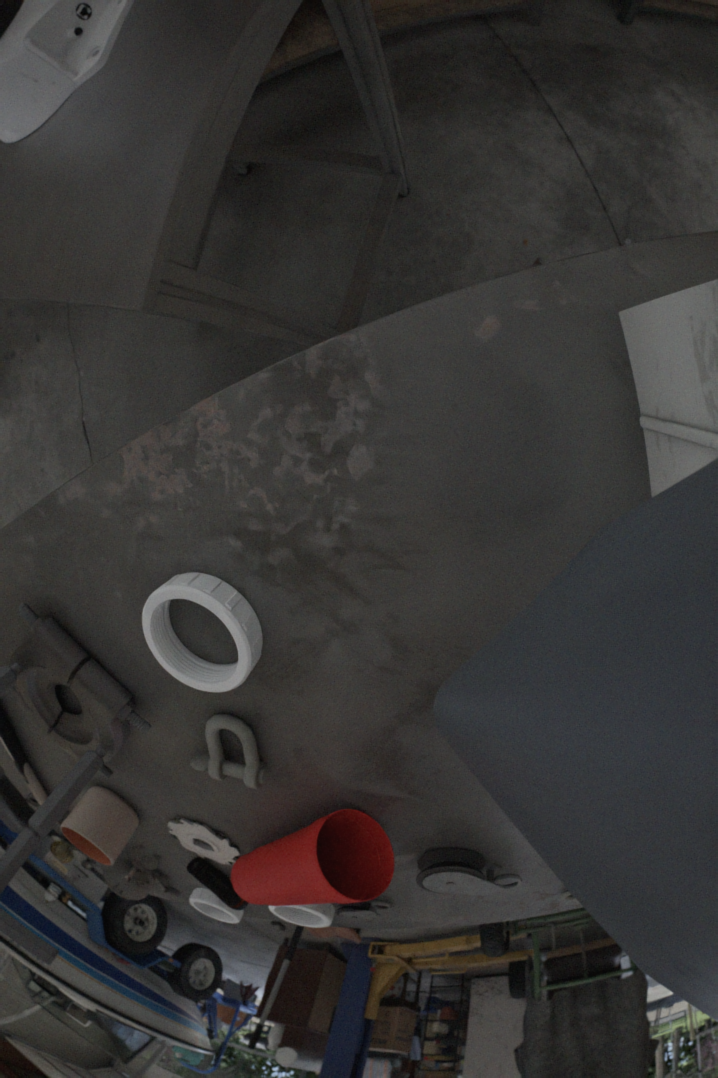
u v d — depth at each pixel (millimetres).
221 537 268
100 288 245
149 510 271
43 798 473
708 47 405
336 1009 1701
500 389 211
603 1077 653
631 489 214
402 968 2050
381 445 232
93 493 276
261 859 333
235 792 364
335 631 276
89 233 231
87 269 241
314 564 263
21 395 1204
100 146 204
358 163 721
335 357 219
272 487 250
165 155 205
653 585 57
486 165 782
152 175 211
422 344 210
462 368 211
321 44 608
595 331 191
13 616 347
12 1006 2038
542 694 54
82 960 1706
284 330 509
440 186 823
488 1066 1416
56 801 265
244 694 311
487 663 85
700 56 441
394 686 284
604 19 483
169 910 2760
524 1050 1053
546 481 222
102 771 378
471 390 214
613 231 781
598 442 210
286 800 353
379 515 245
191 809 396
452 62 669
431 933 2019
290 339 541
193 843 417
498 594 249
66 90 175
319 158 727
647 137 648
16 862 199
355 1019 1600
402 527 245
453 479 231
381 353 215
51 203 224
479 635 260
